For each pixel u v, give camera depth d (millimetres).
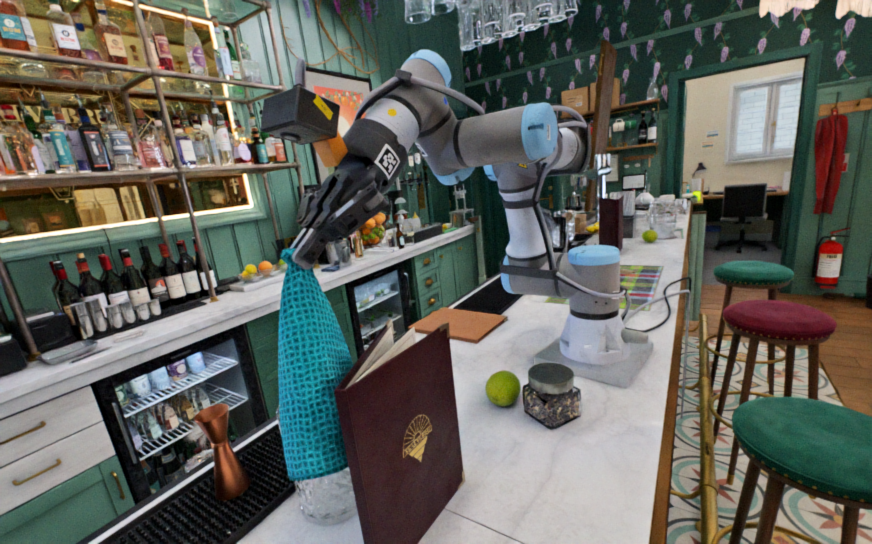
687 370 2603
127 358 1490
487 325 987
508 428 606
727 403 2228
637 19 3736
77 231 1852
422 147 522
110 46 1648
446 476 474
